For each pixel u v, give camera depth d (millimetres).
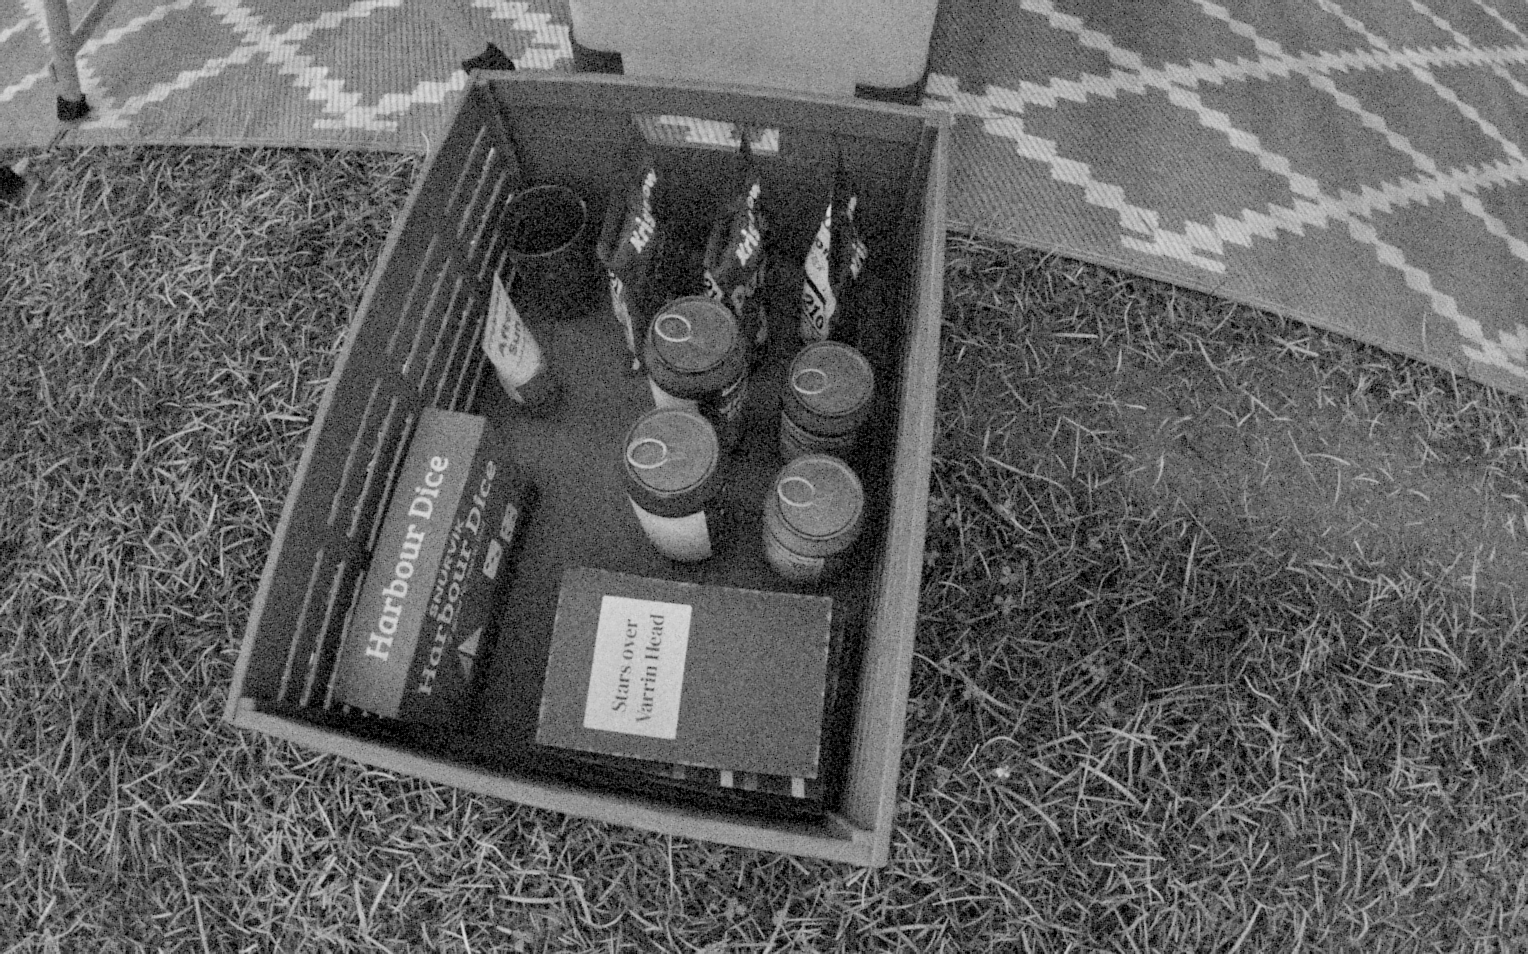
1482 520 589
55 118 780
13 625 546
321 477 403
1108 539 584
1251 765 517
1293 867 493
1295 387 633
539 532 578
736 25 622
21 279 686
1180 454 604
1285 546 581
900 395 516
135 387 632
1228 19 821
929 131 479
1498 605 560
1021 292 634
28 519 580
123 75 799
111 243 686
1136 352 643
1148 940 480
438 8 659
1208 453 609
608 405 614
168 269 677
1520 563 573
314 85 762
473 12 798
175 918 462
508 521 531
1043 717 533
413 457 453
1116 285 655
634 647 483
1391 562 575
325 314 640
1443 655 546
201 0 848
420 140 722
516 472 532
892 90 653
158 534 581
